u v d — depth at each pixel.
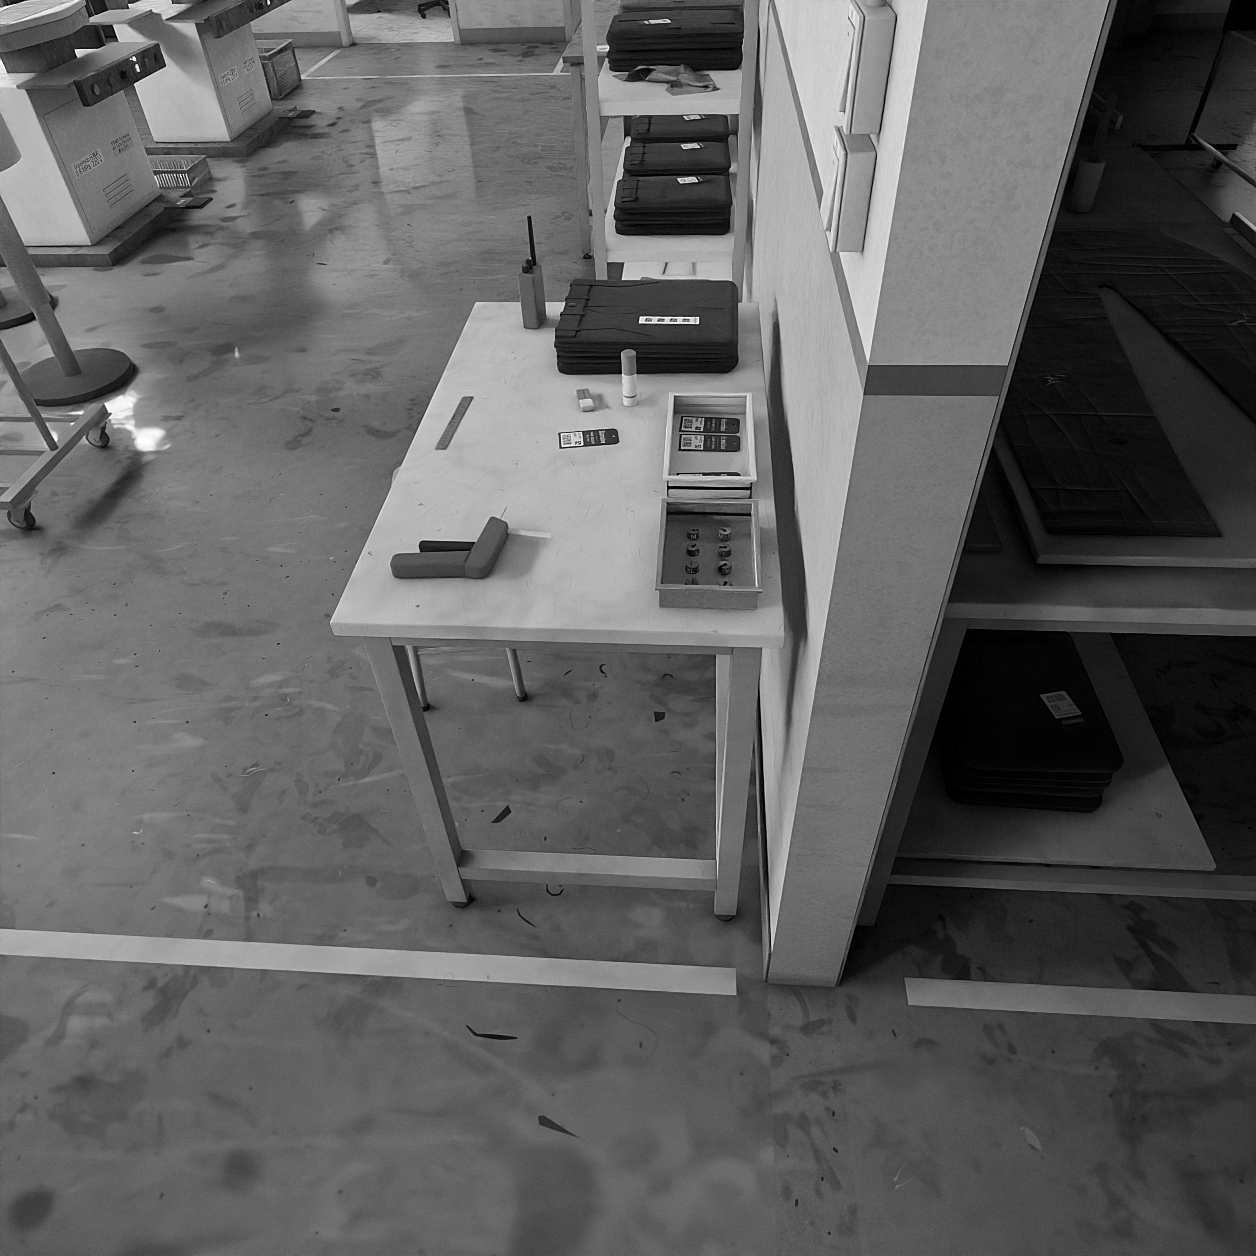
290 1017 1.596
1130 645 2.204
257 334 3.617
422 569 1.241
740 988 1.611
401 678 1.298
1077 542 1.114
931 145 0.674
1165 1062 1.498
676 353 1.628
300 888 1.784
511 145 5.402
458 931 1.707
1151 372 1.416
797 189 1.449
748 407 1.490
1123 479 1.201
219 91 5.272
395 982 1.638
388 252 4.214
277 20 7.534
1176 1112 1.442
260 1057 1.547
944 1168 1.394
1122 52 6.655
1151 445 1.259
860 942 1.667
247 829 1.889
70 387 3.273
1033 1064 1.502
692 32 2.595
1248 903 1.701
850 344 0.894
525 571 1.260
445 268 4.054
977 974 1.616
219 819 1.910
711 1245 1.330
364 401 3.195
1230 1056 1.502
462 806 1.915
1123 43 6.865
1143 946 1.645
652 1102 1.476
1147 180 2.145
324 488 2.804
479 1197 1.384
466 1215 1.367
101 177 4.262
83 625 2.372
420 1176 1.408
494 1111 1.473
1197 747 1.972
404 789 1.952
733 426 1.515
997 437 1.293
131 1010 1.614
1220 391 1.368
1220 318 1.536
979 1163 1.398
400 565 1.238
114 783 1.988
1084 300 1.606
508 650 2.024
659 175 3.020
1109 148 2.329
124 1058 1.553
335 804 1.929
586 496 1.387
